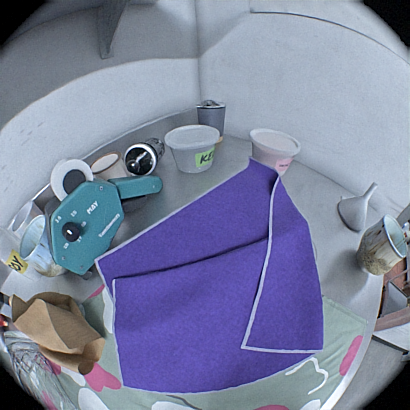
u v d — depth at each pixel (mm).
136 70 247
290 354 97
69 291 151
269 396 58
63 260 122
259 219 239
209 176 319
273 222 229
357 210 196
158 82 314
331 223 222
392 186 165
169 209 262
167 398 65
